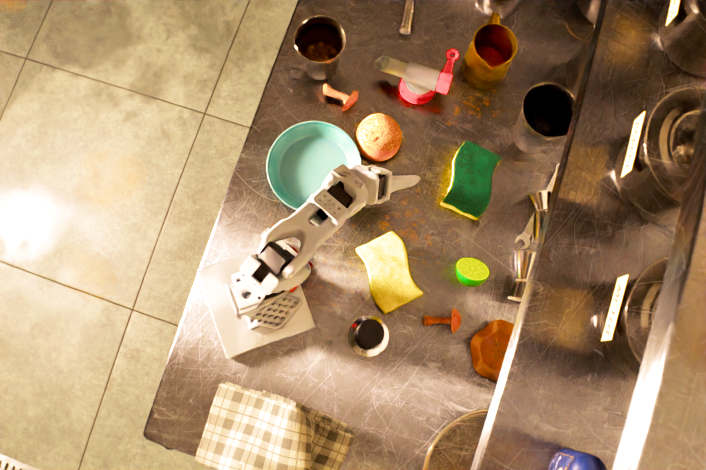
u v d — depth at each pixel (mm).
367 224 1260
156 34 2207
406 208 1266
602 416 714
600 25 784
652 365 377
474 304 1242
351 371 1219
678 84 774
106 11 2217
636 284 632
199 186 2132
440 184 1274
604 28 782
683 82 774
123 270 2087
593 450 708
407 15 1301
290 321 1212
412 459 1197
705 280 373
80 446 2002
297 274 1051
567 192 750
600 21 787
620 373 721
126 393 2031
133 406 2025
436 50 1314
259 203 1261
